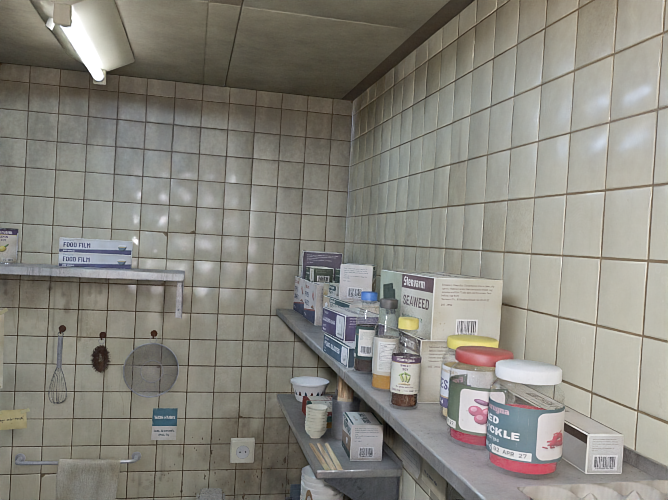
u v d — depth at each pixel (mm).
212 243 2421
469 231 1394
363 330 1326
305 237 2498
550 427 765
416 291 1155
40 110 2274
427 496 1551
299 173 2485
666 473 779
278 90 2425
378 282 2052
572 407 991
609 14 951
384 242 2010
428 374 1114
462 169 1449
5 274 2266
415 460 1630
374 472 1707
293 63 2040
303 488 2178
